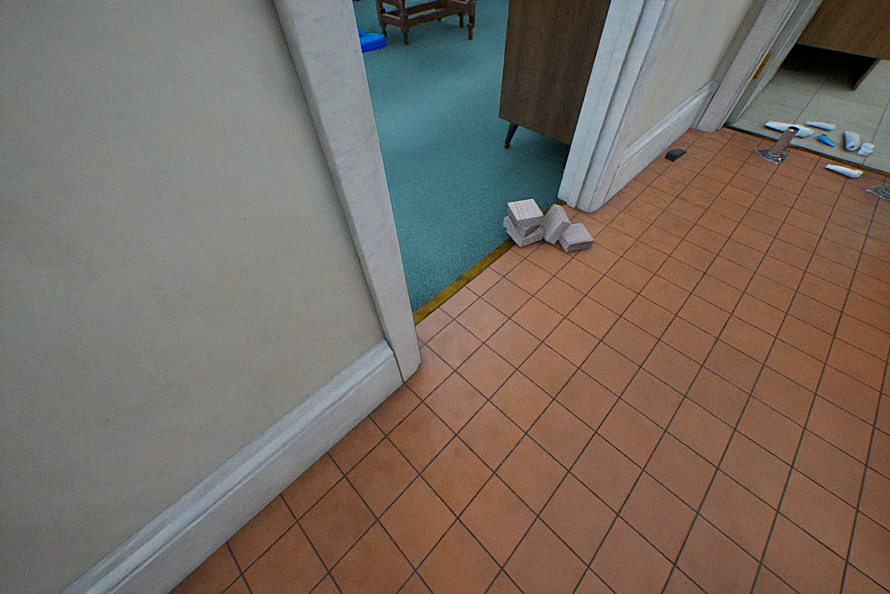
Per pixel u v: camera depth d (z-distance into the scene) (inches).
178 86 10.03
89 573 17.78
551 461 27.78
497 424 29.67
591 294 38.62
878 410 30.12
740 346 34.26
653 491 26.37
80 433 13.58
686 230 45.27
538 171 54.43
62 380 12.08
